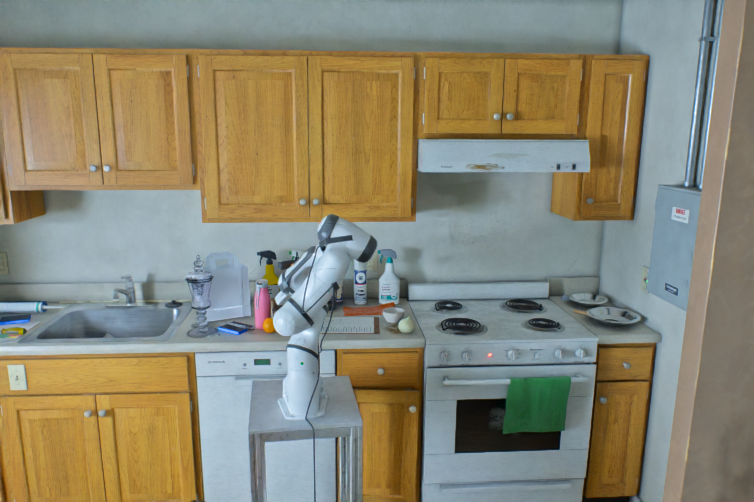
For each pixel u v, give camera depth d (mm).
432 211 3055
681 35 2419
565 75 2641
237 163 2622
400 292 3116
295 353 2084
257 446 1978
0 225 2927
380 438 2601
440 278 3135
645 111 2703
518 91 2642
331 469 2652
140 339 2493
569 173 2843
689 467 882
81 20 2753
